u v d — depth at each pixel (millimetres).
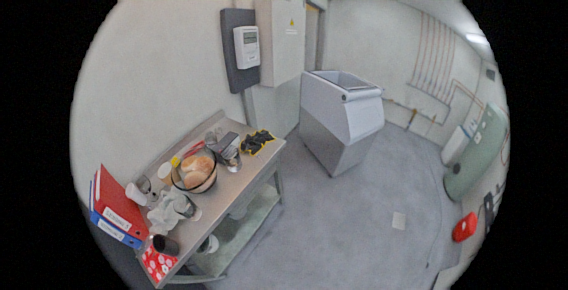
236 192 517
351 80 1384
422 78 1575
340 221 1151
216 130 807
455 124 1407
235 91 912
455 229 478
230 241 802
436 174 1379
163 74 453
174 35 393
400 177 1471
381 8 1235
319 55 2347
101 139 176
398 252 745
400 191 1311
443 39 780
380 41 1690
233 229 884
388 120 2506
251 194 669
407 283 380
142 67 321
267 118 1518
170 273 180
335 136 1188
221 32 631
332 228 1103
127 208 230
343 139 1092
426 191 1211
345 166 1388
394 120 2419
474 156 555
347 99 914
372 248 871
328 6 1706
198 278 377
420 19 889
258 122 1397
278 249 960
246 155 674
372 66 2080
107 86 157
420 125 2071
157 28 279
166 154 594
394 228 975
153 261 176
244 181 560
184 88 607
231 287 602
